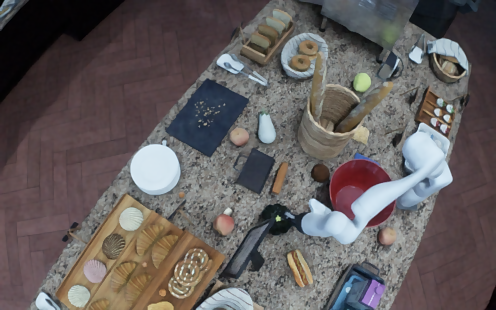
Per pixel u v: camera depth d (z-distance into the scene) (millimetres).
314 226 1051
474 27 3402
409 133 1616
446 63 1743
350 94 1377
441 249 2332
